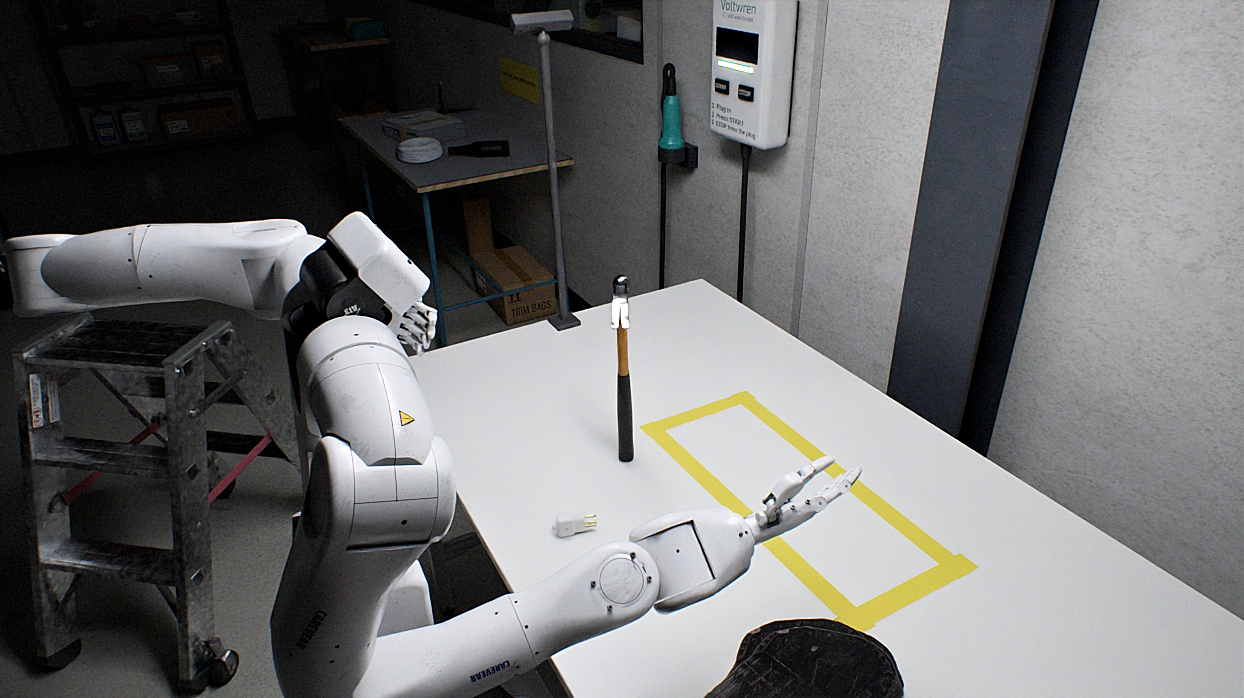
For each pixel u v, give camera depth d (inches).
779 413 59.58
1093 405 58.53
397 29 190.86
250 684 74.98
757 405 60.58
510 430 58.63
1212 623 41.60
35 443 72.32
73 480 102.94
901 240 70.39
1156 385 54.05
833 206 76.73
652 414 59.93
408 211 171.58
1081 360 58.39
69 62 229.66
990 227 56.15
